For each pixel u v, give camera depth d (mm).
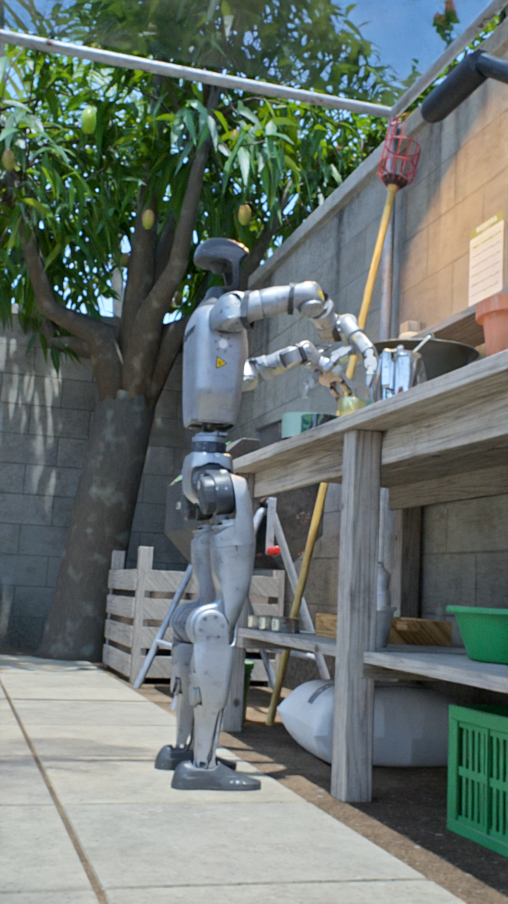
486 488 2893
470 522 3200
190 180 5471
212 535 2390
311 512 3975
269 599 4862
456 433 2007
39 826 1849
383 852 1790
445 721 2761
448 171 3589
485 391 1853
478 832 1914
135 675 4599
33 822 1877
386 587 3245
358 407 2396
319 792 2315
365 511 2321
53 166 5923
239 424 5994
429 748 2733
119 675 4941
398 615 3436
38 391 6811
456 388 1840
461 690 3161
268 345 5559
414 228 3824
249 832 1881
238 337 2451
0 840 1740
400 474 3159
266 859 1700
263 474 3256
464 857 1807
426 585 3454
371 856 1758
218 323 2403
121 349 5918
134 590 4760
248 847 1772
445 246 3555
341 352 2471
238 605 2317
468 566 3187
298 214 5797
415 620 2714
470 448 2552
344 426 2343
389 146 3939
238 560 2323
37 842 1737
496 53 3287
